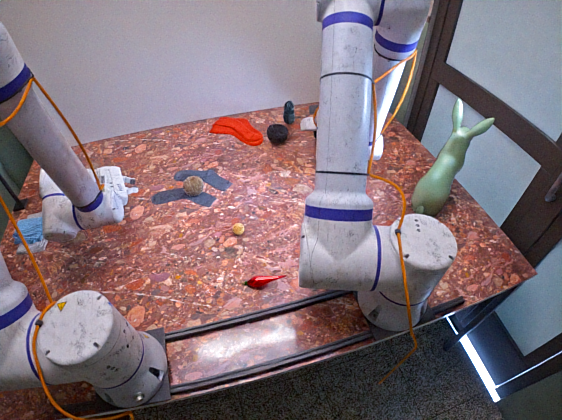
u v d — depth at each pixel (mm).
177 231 1088
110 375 566
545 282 1043
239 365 781
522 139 1024
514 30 940
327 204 654
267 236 1072
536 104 946
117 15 1126
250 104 1616
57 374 514
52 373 510
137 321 858
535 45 880
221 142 1452
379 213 1141
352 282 677
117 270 975
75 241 1055
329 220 656
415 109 1609
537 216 1017
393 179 1271
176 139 1477
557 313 997
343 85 632
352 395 1386
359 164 661
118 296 911
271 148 1415
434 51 1351
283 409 1349
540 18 829
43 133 579
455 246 652
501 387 1298
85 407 670
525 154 1045
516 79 999
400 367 1467
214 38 1322
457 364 1457
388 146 1430
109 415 1293
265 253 1024
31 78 493
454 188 1235
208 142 1454
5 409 657
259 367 762
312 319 868
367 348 1541
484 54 1108
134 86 1366
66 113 1343
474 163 1320
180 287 937
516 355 1202
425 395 1365
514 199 1140
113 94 1360
